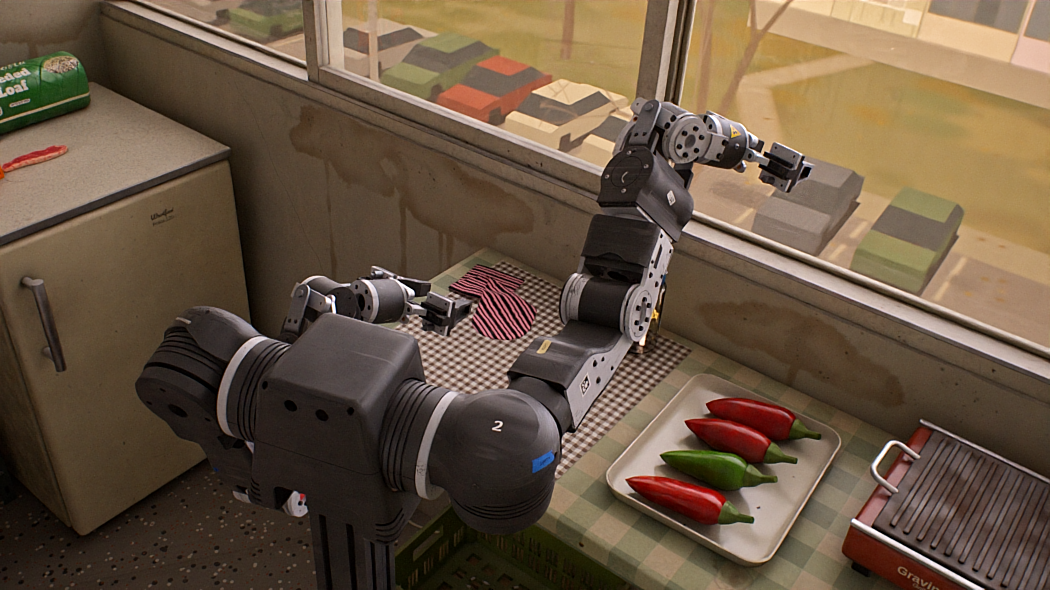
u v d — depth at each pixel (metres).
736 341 1.447
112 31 2.230
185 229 1.981
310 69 1.843
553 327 1.495
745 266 1.387
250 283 2.321
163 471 2.202
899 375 1.292
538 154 1.561
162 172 1.884
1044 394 1.180
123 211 1.836
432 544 1.850
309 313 1.065
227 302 2.163
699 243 1.422
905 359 1.276
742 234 1.434
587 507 1.174
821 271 1.370
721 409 1.312
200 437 0.879
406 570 1.799
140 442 2.107
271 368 0.778
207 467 2.343
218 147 1.995
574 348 0.853
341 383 0.765
